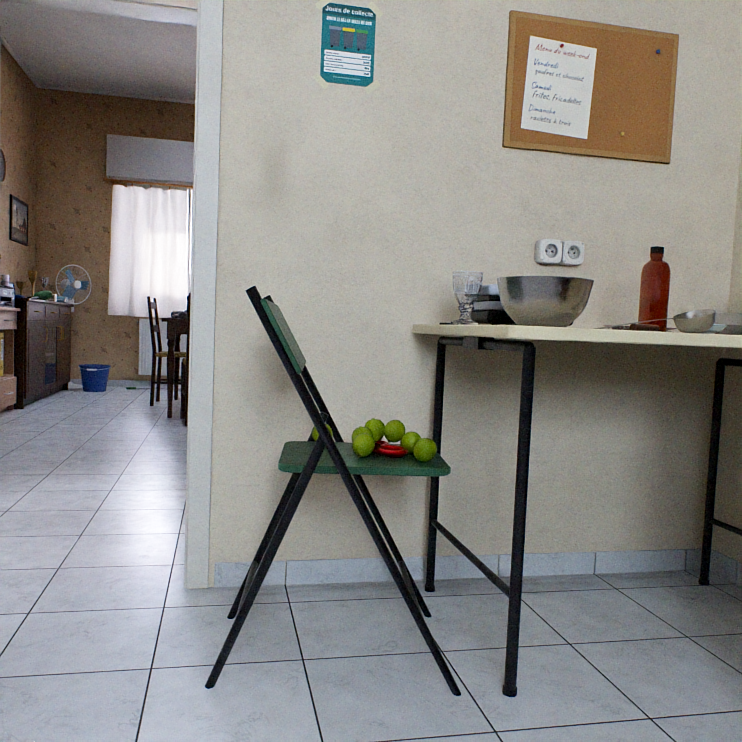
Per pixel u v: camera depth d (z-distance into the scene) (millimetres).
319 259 1912
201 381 1858
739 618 1851
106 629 1629
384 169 1930
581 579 2100
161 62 6364
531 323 1427
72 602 1775
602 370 2115
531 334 1290
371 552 2006
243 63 1832
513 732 1276
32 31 5789
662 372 2158
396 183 1940
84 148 7252
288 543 1954
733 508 2144
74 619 1676
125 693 1354
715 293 2175
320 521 1968
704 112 2120
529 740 1253
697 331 1464
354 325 1946
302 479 1369
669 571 2207
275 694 1374
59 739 1198
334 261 1921
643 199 2100
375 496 1996
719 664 1581
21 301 5305
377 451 1497
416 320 1982
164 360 7490
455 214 1982
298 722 1280
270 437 1921
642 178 2094
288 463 1407
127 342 7485
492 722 1306
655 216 2113
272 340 1323
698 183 2134
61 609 1730
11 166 6355
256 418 1909
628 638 1699
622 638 1697
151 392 5894
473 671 1500
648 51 2051
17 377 5340
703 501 2223
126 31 5710
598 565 2153
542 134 2002
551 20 1983
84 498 2800
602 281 2093
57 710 1286
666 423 2174
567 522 2129
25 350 5338
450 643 1631
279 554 1951
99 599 1801
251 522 1928
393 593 1926
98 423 4807
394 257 1955
